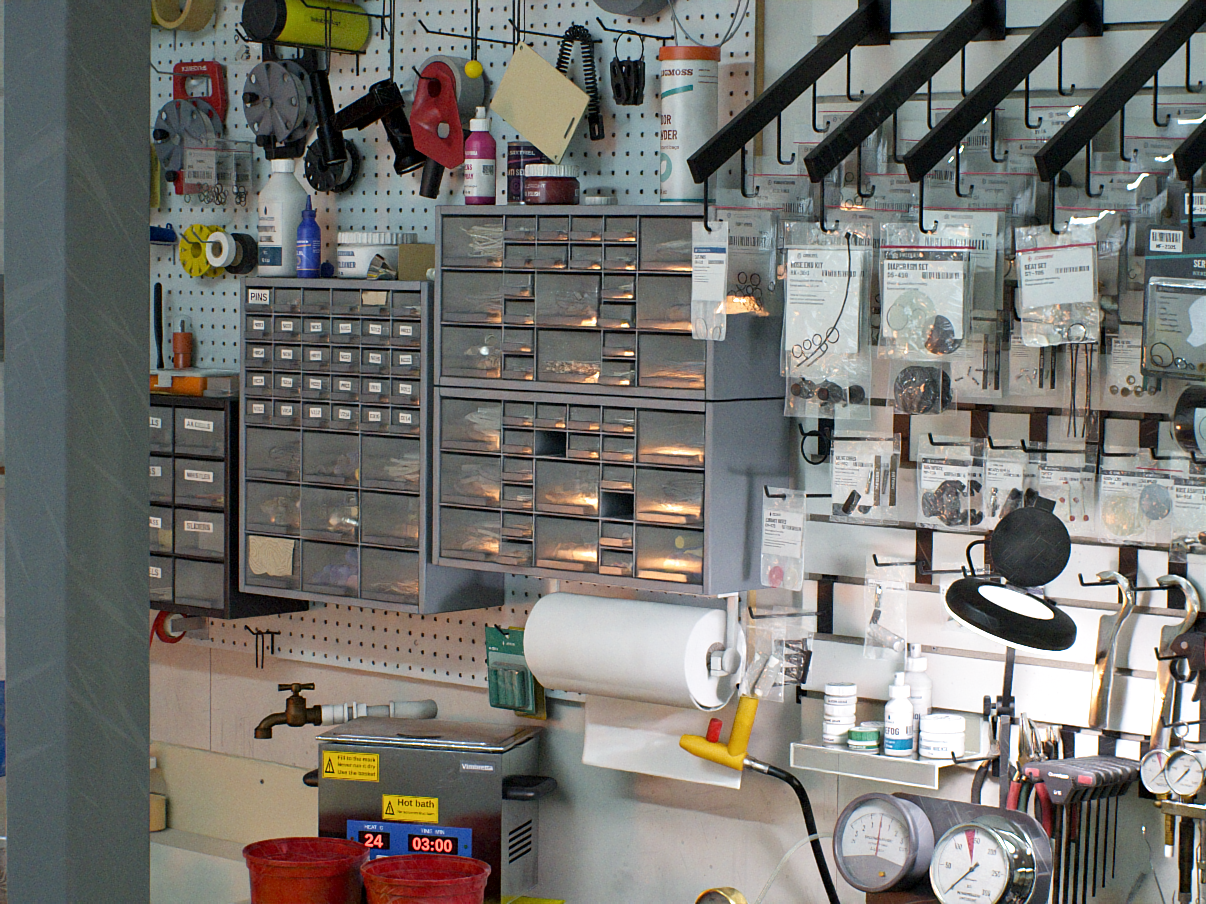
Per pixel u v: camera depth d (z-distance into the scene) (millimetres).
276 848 4116
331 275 4346
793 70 3671
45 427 1114
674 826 4100
